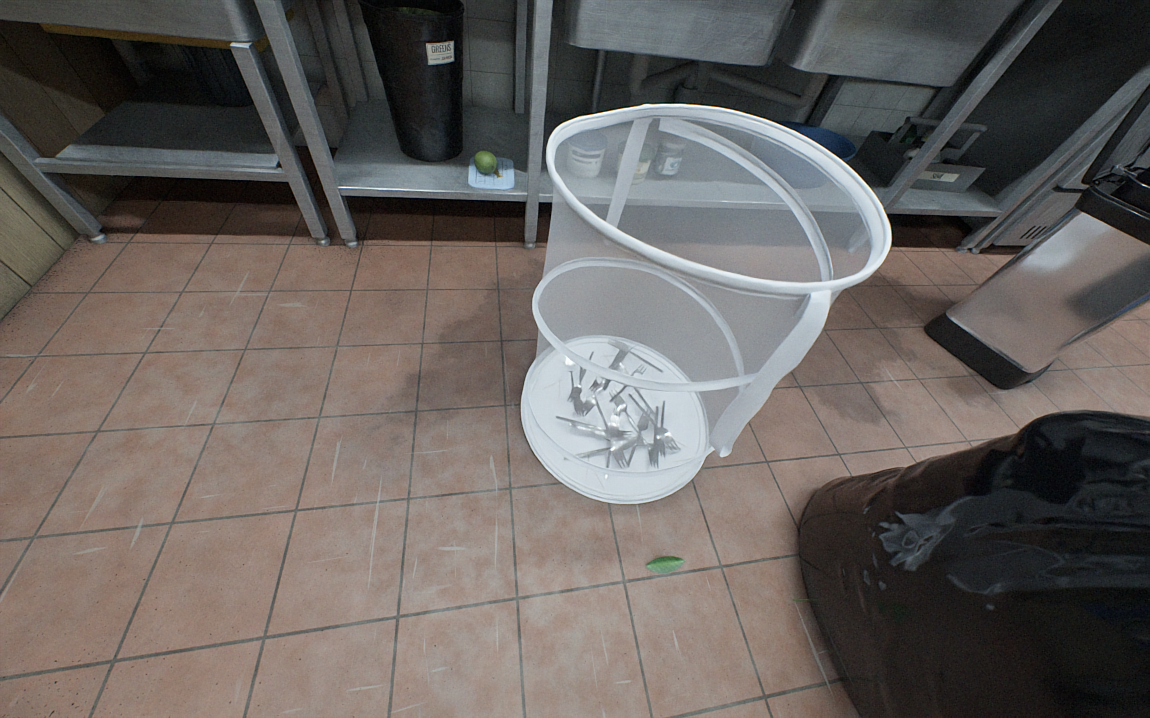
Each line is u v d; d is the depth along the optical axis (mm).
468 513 811
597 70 1327
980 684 466
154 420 844
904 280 1519
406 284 1176
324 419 893
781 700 691
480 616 709
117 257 1099
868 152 1628
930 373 1230
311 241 1235
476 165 1196
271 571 710
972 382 1229
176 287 1062
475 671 662
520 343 1096
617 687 673
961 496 551
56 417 822
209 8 802
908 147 1556
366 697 626
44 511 721
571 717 642
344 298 1113
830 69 1072
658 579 782
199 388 899
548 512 832
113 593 664
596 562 786
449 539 777
